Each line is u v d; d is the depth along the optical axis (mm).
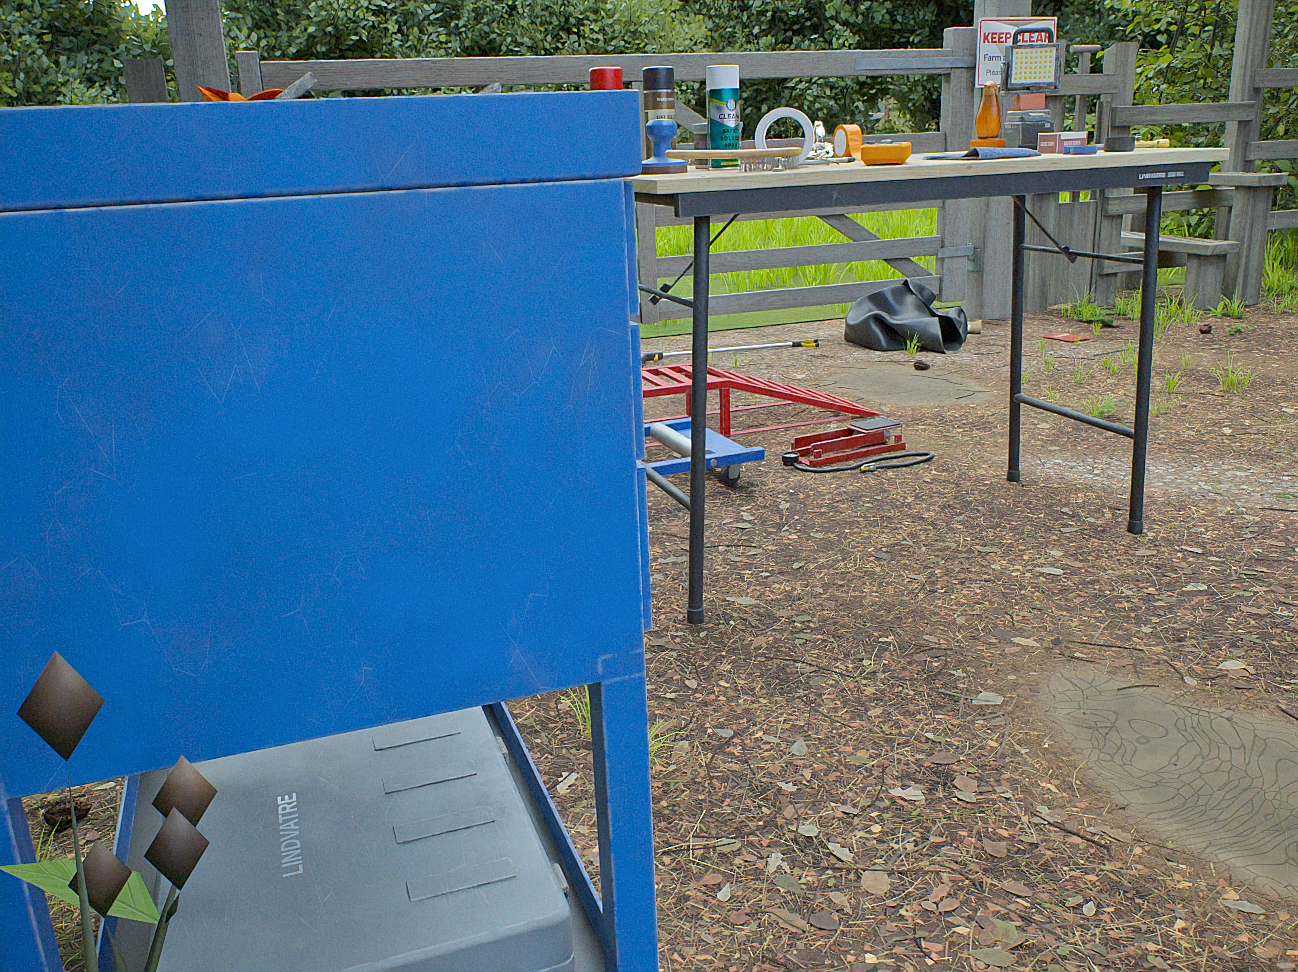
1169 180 2168
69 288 610
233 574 682
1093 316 5081
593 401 730
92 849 214
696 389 1991
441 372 691
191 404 647
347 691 728
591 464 741
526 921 904
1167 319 5005
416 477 704
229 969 864
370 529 703
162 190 612
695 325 1960
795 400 3455
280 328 652
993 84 2497
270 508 679
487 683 760
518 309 696
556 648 770
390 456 695
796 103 19784
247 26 17024
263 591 691
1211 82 7163
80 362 622
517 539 738
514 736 1360
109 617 664
